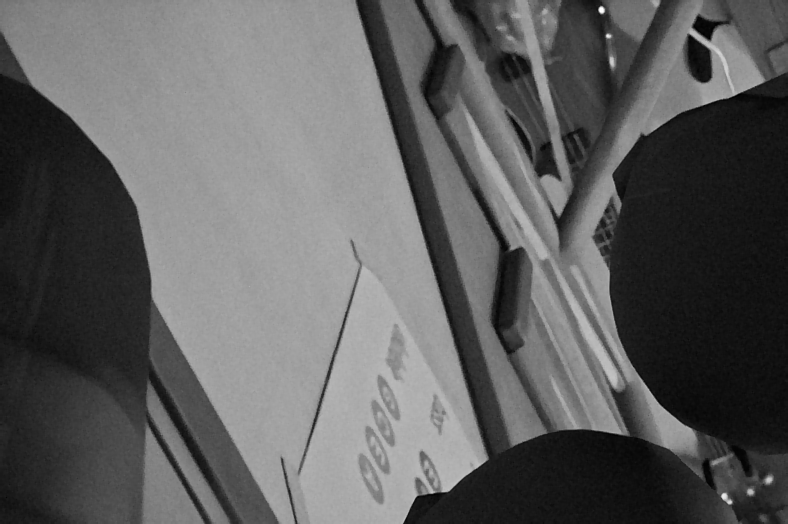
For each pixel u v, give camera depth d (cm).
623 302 10.2
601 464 10.0
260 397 110.1
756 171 9.6
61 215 7.1
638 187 10.2
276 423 110.7
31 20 101.9
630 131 255.0
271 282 121.8
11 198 7.0
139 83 114.4
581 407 227.5
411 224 168.0
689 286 9.7
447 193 177.6
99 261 7.2
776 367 9.6
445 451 143.6
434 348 155.7
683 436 355.6
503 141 256.9
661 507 9.8
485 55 323.8
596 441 10.2
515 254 189.1
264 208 127.6
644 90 253.0
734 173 9.7
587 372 240.4
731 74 334.6
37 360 6.7
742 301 9.5
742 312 9.6
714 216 9.7
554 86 324.4
